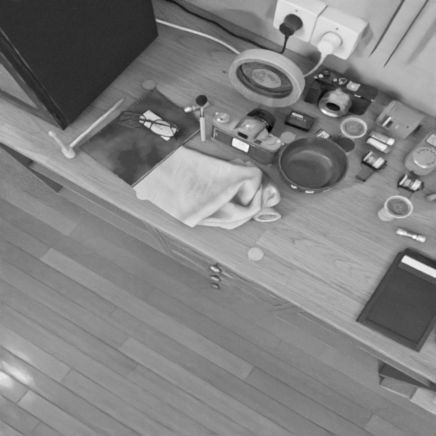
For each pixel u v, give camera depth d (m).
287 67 0.806
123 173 0.894
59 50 0.748
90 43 0.804
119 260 1.719
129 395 1.578
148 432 1.543
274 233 0.869
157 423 1.552
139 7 0.857
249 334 1.640
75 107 0.895
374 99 0.956
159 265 1.714
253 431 1.545
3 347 1.626
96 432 1.543
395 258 0.851
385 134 0.932
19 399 1.574
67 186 1.397
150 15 0.906
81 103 0.904
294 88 0.848
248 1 0.925
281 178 0.867
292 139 0.927
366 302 0.831
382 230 0.871
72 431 1.544
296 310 1.086
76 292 1.683
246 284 1.143
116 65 0.921
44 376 1.596
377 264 0.852
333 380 1.593
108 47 0.857
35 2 0.641
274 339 1.635
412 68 0.856
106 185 0.898
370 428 1.548
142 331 1.642
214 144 0.925
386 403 1.571
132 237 1.746
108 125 0.925
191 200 0.877
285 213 0.881
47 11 0.671
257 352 1.621
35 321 1.652
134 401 1.573
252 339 1.634
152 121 0.904
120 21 0.836
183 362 1.611
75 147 0.922
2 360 1.612
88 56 0.824
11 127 0.936
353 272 0.847
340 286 0.839
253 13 0.951
